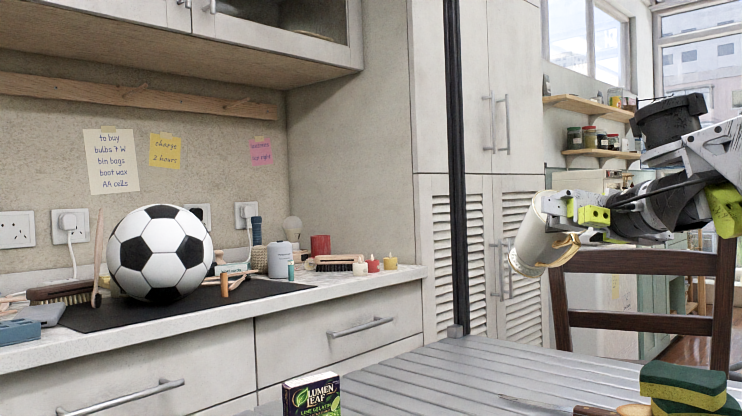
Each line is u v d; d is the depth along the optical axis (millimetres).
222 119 1652
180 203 1547
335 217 1699
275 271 1326
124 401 841
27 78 1249
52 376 806
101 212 1001
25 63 1262
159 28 1138
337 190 1687
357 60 1565
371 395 944
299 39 1404
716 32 4828
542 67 3367
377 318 1330
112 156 1406
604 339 2479
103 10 1039
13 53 1245
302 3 1726
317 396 815
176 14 1151
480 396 920
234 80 1647
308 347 1179
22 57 1258
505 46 1852
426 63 1512
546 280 2075
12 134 1242
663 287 3232
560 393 920
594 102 3462
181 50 1301
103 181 1389
